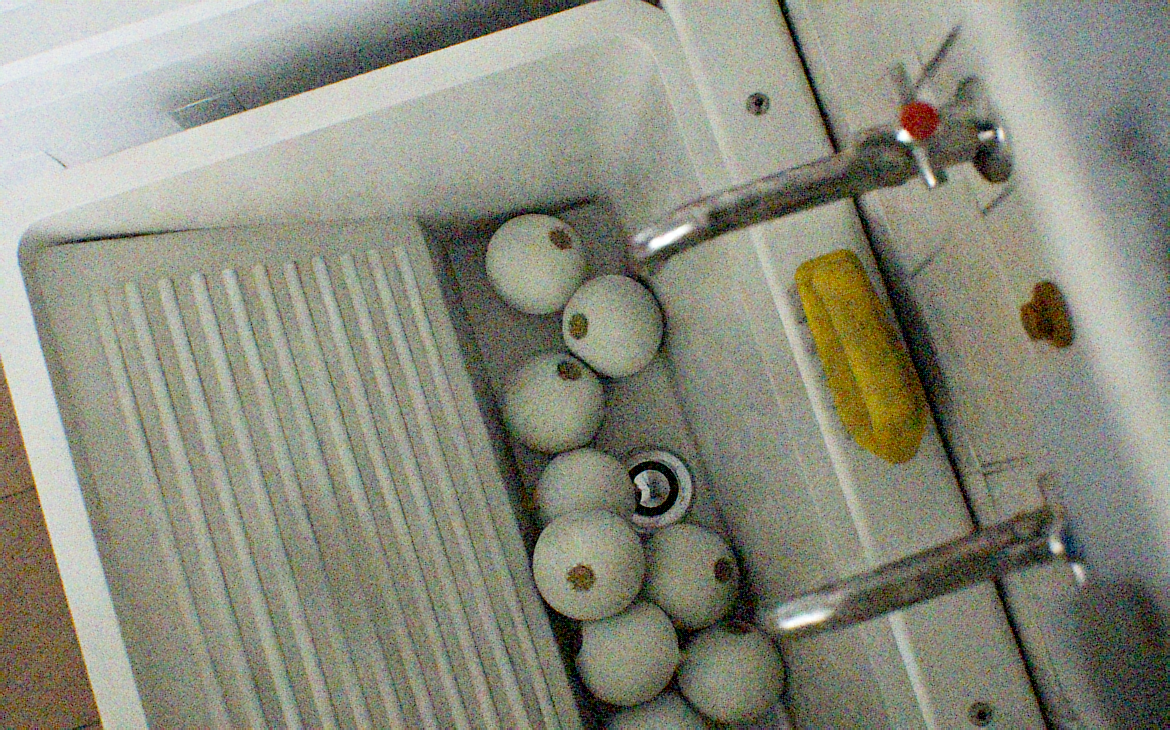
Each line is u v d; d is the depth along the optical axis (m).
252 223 0.980
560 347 1.154
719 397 1.000
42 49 0.852
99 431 0.873
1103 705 0.207
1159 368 0.148
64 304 0.886
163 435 0.897
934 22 0.643
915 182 0.748
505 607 1.005
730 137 0.867
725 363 0.950
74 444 0.850
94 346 0.889
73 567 0.829
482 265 1.164
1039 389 0.229
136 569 0.860
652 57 0.883
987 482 0.794
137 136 1.008
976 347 0.737
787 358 0.850
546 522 1.073
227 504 0.902
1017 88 0.168
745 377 0.908
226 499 0.902
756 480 0.968
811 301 0.815
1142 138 0.134
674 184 0.934
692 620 1.057
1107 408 0.203
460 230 1.132
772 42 0.876
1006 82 0.171
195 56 0.911
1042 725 0.816
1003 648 0.820
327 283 0.996
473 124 0.942
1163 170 0.133
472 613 0.987
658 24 0.882
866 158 0.609
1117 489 0.209
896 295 0.855
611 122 1.009
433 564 0.982
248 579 0.895
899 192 0.781
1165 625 0.208
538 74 0.900
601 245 1.167
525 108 0.944
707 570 1.050
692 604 1.048
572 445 1.084
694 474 1.138
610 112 0.993
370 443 0.979
